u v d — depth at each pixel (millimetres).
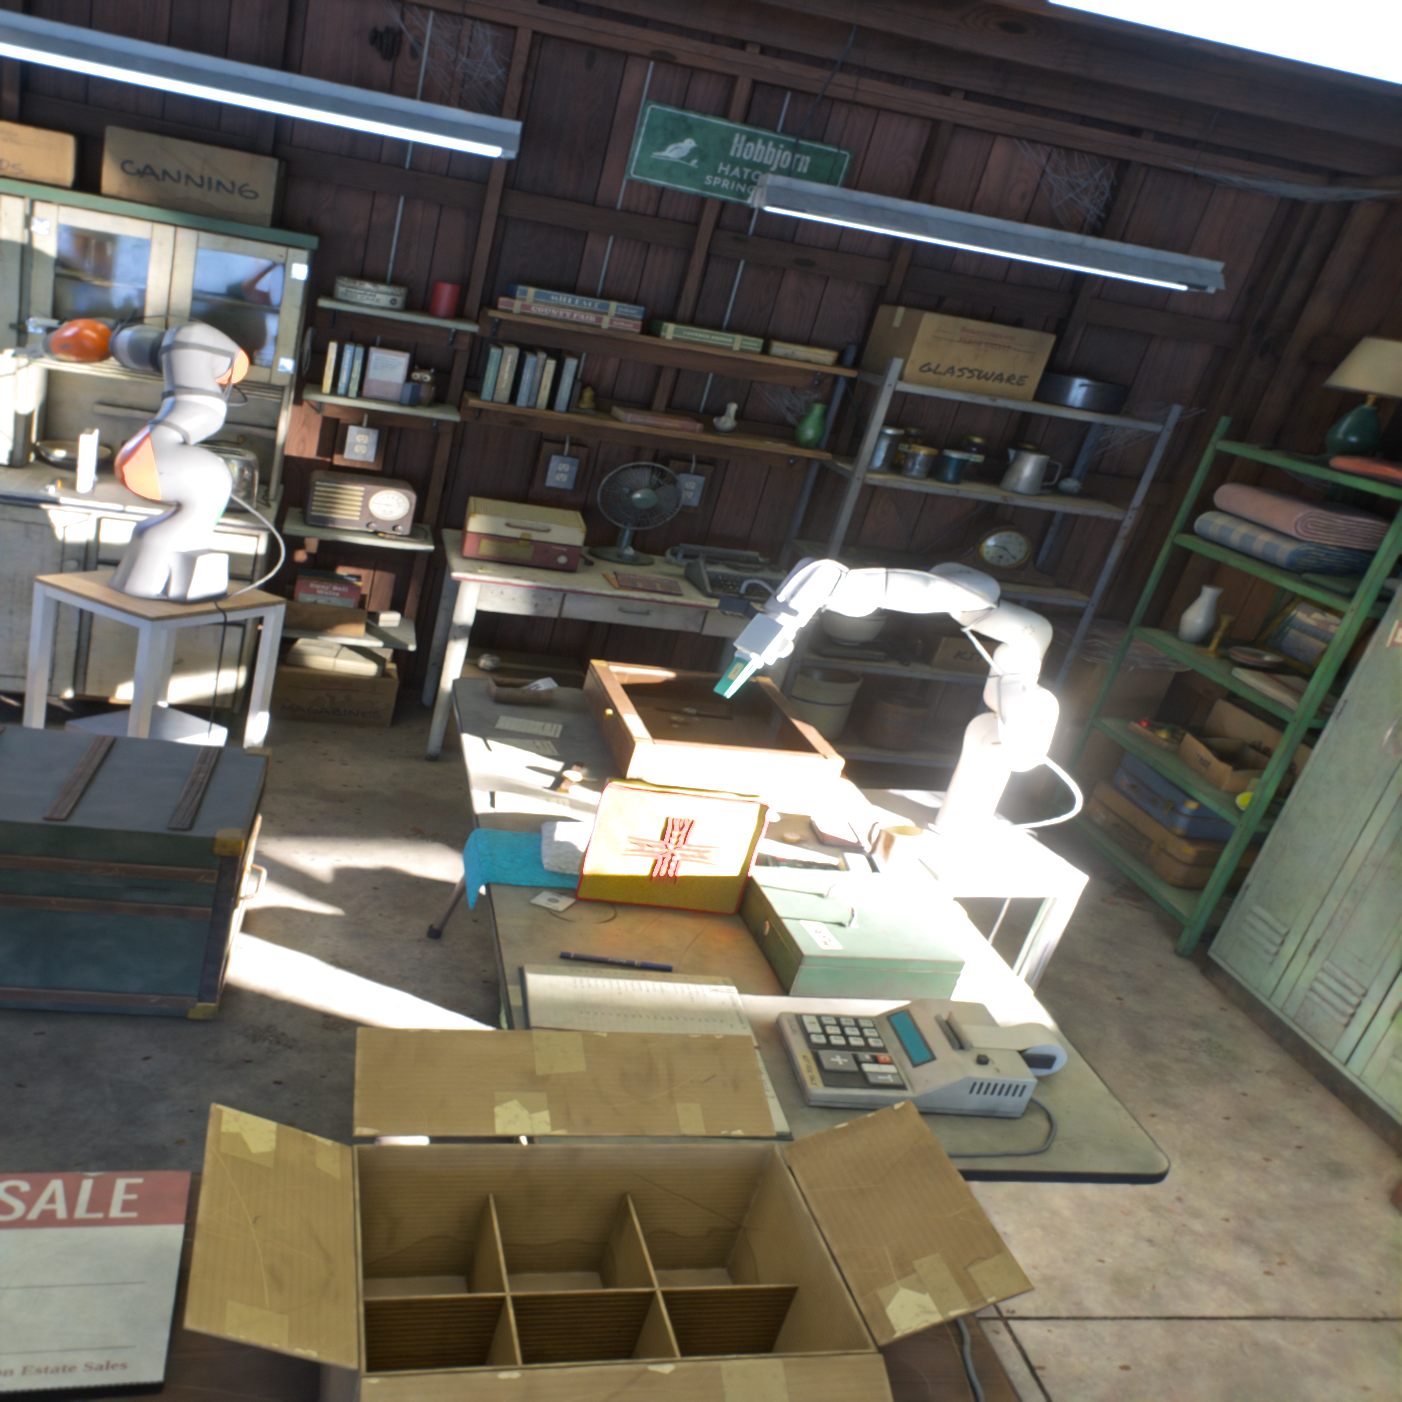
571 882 2273
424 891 3561
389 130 3361
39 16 3925
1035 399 4570
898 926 2149
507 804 2543
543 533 4285
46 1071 2615
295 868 3562
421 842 3837
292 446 4577
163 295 3927
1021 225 3738
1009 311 4789
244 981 3018
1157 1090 3242
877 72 4363
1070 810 4687
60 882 2656
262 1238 1103
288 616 4441
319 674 4500
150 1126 2514
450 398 4505
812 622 4611
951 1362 1394
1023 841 2911
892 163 4495
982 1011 1957
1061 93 4199
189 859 2674
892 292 4598
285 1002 2966
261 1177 1167
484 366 4378
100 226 3821
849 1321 1192
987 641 5066
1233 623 4922
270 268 4069
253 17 4011
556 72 4207
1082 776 4990
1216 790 4036
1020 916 4055
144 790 2807
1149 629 4456
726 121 4266
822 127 4408
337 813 3926
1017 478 4623
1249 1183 2944
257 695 3764
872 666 4732
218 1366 1239
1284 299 4813
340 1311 1080
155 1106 2569
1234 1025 3627
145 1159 2430
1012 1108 1821
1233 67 3674
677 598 4277
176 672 4159
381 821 3925
